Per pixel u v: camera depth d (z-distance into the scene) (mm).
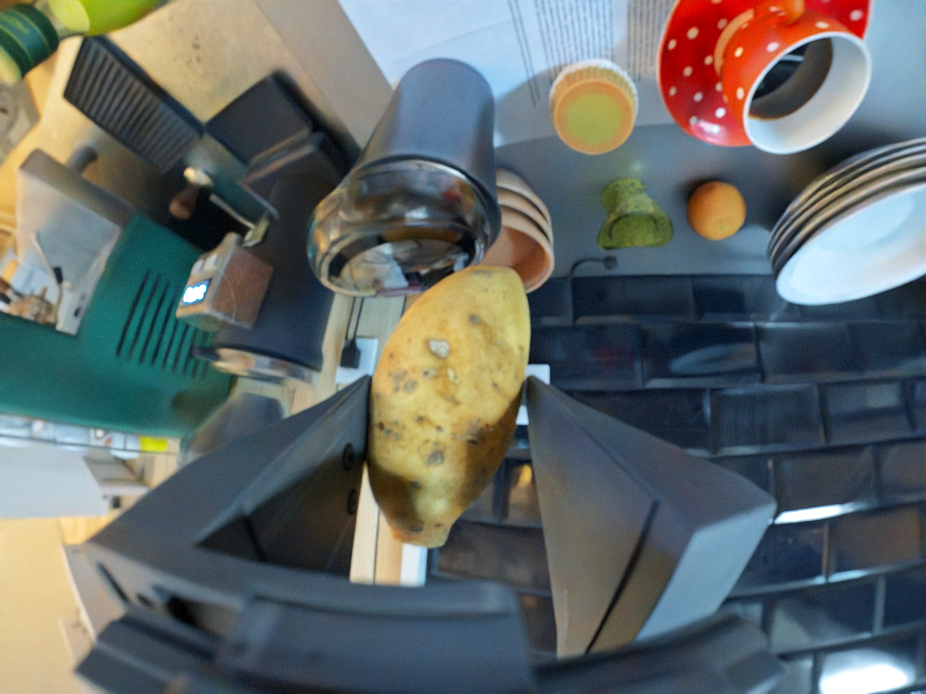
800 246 194
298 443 53
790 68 87
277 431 55
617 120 154
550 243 283
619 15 119
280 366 293
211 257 248
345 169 361
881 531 181
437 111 133
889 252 161
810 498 244
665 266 387
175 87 218
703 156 206
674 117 164
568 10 123
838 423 255
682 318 385
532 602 324
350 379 512
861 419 240
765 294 347
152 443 441
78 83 159
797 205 177
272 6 116
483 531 377
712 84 138
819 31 54
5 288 215
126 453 362
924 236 121
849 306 286
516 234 293
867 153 114
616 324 418
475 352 84
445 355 84
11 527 710
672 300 396
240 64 215
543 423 86
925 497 163
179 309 251
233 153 320
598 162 244
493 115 178
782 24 65
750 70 89
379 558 403
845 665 138
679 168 227
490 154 153
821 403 276
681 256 357
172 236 410
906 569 146
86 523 830
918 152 78
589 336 421
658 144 209
